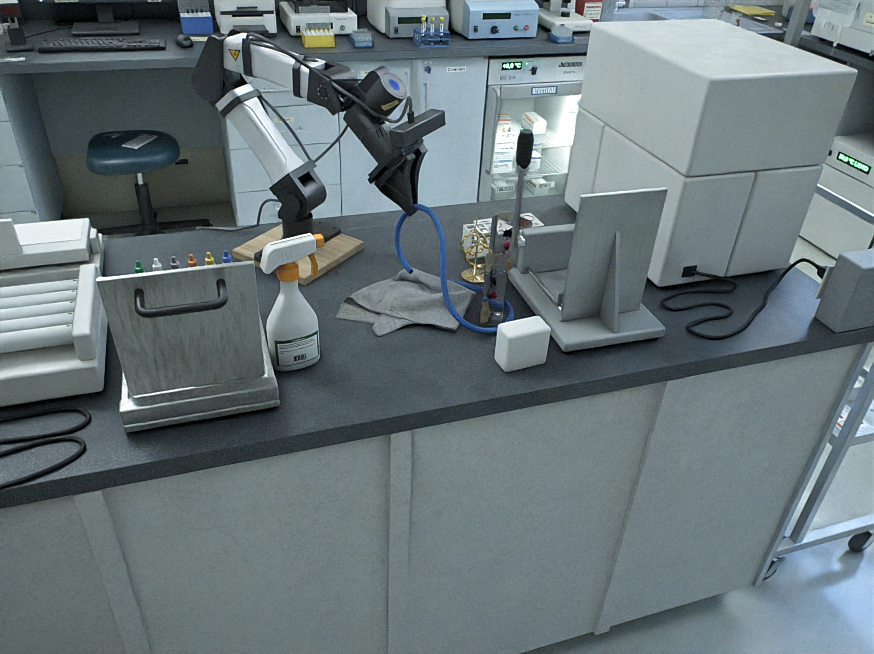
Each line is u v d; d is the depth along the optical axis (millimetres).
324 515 1194
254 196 3087
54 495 987
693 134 1277
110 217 3560
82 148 3352
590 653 1778
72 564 1078
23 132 2813
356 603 1352
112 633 1187
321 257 1466
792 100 1295
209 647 1286
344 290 1401
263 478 1105
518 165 1290
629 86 1438
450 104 3142
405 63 2981
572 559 1506
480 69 3098
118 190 3559
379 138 1263
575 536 1463
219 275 943
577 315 1295
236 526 1143
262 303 1350
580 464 1338
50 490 980
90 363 1081
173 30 3017
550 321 1292
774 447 1518
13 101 2726
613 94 1496
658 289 1461
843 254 1319
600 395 1250
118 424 1065
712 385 1335
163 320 965
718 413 1388
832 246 3546
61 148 3323
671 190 1359
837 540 2107
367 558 1290
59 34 2877
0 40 2762
